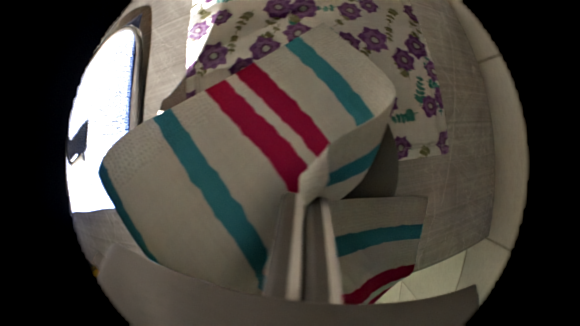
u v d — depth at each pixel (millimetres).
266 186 100
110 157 73
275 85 129
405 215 143
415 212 144
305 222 80
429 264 151
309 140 116
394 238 145
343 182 113
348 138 89
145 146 86
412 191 146
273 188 100
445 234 149
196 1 132
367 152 107
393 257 145
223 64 137
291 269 53
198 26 134
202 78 137
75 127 134
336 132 125
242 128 113
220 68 137
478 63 148
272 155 106
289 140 112
